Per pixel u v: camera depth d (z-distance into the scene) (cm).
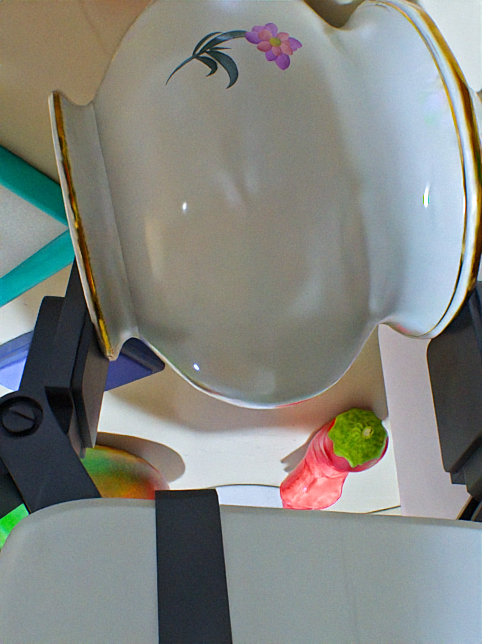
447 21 18.0
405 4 14.2
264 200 11.6
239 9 12.3
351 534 11.3
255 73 11.6
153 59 12.5
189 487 50.7
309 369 13.8
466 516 14.7
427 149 13.4
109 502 11.5
